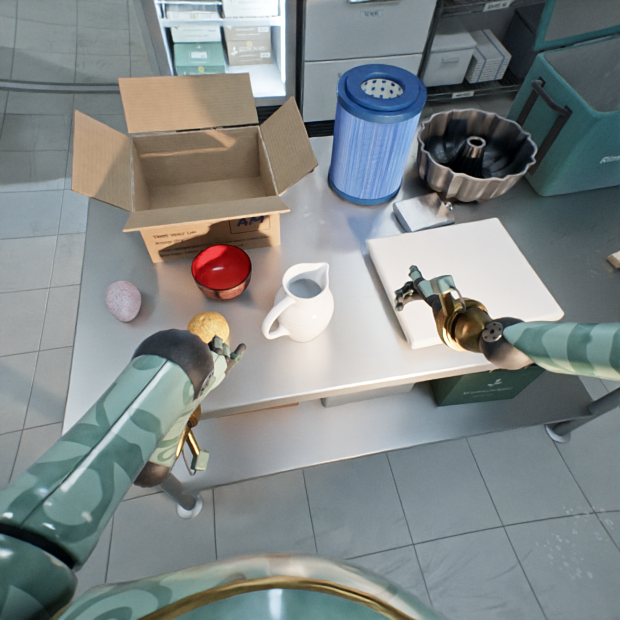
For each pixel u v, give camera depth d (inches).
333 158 38.65
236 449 51.54
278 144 34.60
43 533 10.07
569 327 15.82
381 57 85.65
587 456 62.47
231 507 56.22
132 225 27.43
